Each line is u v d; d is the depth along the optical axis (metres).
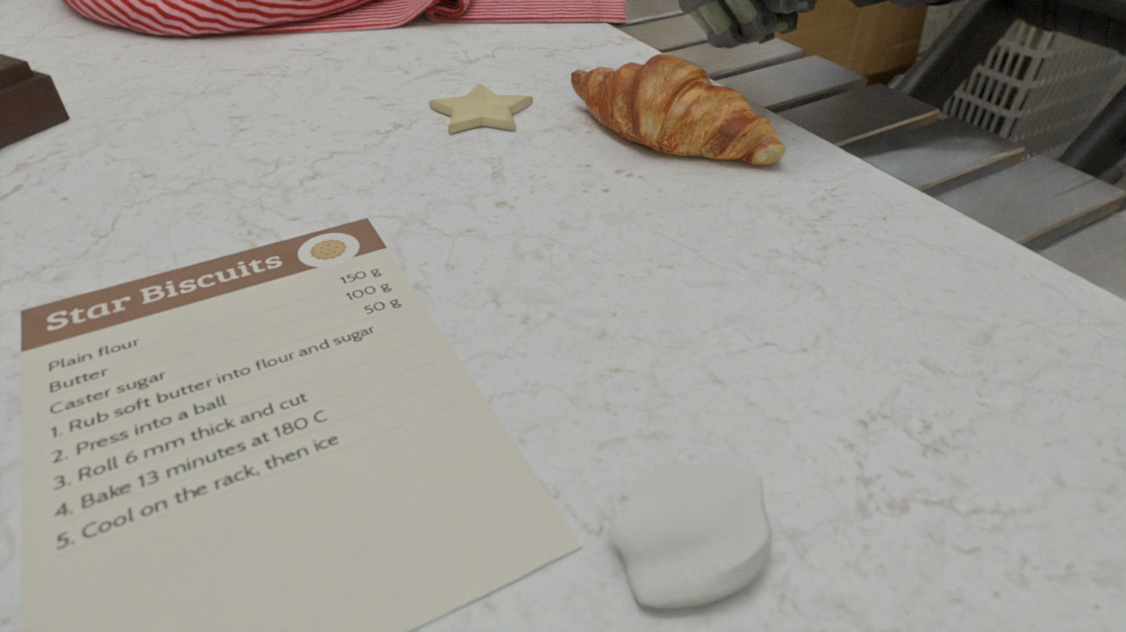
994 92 1.705
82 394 0.273
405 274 0.332
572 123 0.448
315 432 0.260
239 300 0.316
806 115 0.460
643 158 0.415
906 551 0.226
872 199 0.382
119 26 0.573
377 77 0.500
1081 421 0.266
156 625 0.206
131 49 0.537
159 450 0.253
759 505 0.222
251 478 0.245
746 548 0.211
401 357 0.289
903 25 1.920
